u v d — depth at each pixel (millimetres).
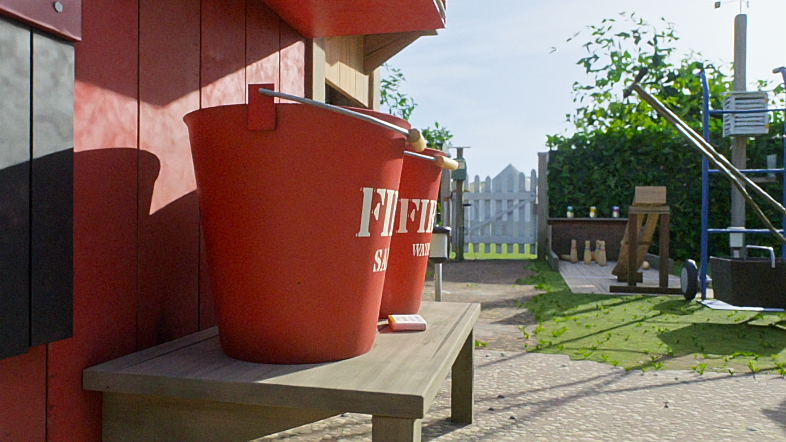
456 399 1086
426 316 956
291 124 584
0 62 475
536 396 1256
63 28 529
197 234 811
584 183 6112
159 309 729
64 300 543
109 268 641
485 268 4829
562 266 5071
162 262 734
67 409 584
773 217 5697
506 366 1518
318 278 615
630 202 6001
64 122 541
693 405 1202
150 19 706
